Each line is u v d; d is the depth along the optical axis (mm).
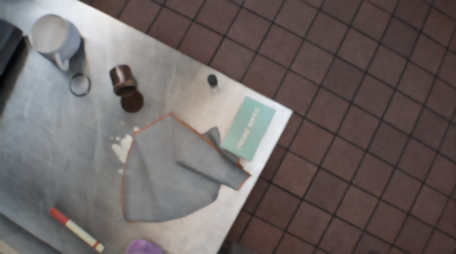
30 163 796
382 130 1702
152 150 787
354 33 1732
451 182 1686
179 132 780
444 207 1681
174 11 1741
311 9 1739
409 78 1719
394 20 1737
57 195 791
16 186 792
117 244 785
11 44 774
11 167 795
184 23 1734
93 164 796
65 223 771
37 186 792
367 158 1694
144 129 792
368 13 1739
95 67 810
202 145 775
